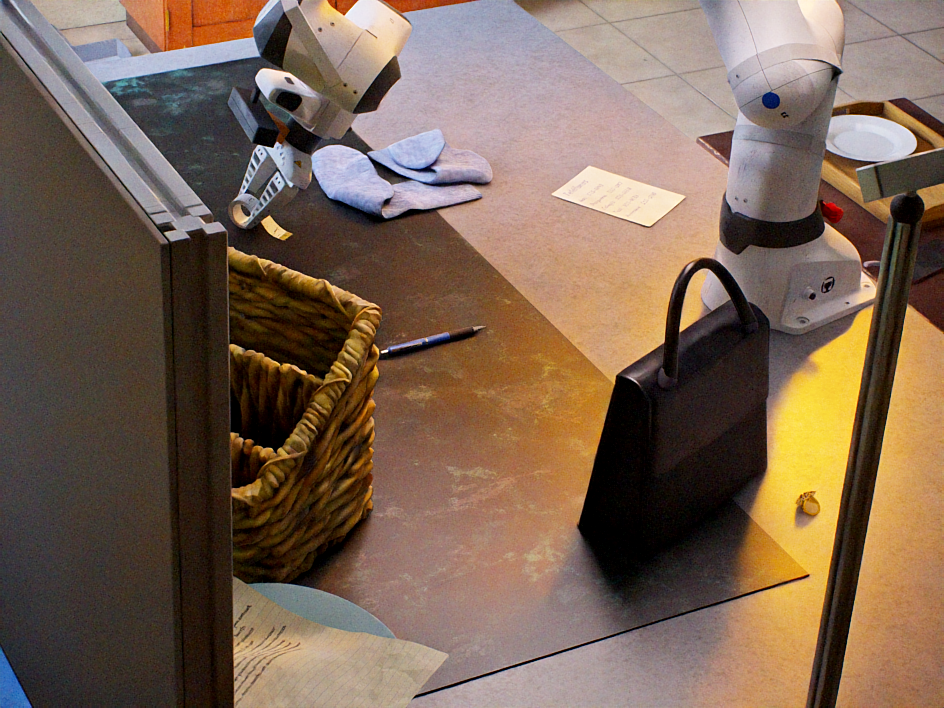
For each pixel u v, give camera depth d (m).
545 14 5.564
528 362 2.590
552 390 2.540
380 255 2.790
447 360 2.585
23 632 2.011
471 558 2.262
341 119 2.758
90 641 1.783
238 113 2.767
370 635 2.088
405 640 2.071
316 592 2.130
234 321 2.297
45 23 1.662
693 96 5.191
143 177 1.477
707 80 5.271
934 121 4.167
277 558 2.164
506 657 2.131
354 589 2.210
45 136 1.572
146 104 3.128
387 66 2.651
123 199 1.434
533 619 2.183
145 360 1.469
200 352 1.451
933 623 2.211
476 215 2.898
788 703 2.097
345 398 2.162
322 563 2.243
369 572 2.234
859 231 3.779
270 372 2.186
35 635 1.967
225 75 3.223
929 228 3.800
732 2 2.490
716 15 2.511
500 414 2.493
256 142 2.711
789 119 2.481
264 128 2.705
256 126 2.706
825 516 2.358
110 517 1.640
